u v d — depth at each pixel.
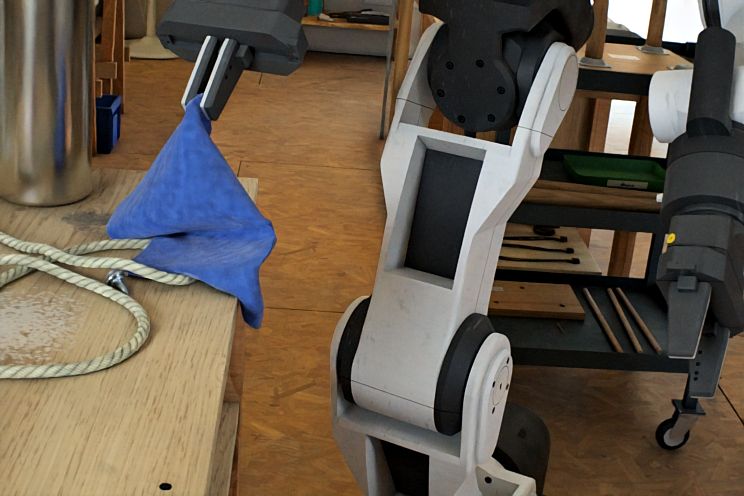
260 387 2.470
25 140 0.917
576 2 1.310
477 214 1.210
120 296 0.772
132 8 5.818
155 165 0.864
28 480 0.565
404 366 1.236
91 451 0.597
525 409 1.742
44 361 0.687
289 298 2.933
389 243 1.250
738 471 2.293
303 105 4.849
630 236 2.725
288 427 2.320
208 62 0.858
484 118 1.255
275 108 4.760
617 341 2.378
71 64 0.908
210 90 0.846
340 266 3.170
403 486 1.449
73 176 0.945
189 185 0.829
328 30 5.907
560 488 2.187
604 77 2.054
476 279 1.256
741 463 2.325
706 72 0.913
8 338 0.710
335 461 2.213
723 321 0.903
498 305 2.463
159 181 0.845
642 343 2.378
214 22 0.856
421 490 1.433
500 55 1.218
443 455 1.281
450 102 1.266
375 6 5.871
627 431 2.422
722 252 0.859
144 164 3.886
